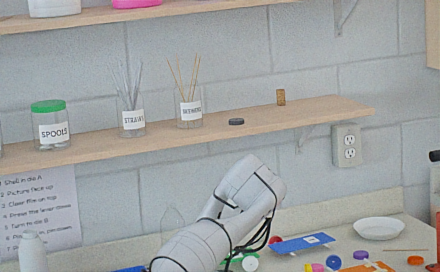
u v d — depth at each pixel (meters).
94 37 2.303
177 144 2.188
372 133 2.631
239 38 2.440
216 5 2.164
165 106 2.400
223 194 1.688
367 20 2.564
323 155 2.587
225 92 2.452
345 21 2.541
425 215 2.742
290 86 2.516
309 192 2.591
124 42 2.333
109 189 2.384
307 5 2.493
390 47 2.604
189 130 2.267
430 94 2.678
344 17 2.488
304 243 2.413
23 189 2.303
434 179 2.685
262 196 1.647
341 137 2.551
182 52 2.391
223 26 2.418
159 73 2.378
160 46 2.367
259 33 2.457
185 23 2.381
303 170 2.573
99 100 2.337
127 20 2.097
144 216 2.432
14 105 2.262
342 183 2.624
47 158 2.103
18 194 2.300
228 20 2.421
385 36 2.593
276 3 2.219
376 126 2.636
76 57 2.296
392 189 2.641
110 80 2.336
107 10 2.173
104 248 2.365
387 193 2.637
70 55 2.290
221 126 2.284
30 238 2.190
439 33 2.566
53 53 2.274
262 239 2.521
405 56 2.630
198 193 2.473
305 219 2.557
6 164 2.078
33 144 2.242
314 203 2.562
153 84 2.378
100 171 2.368
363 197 2.611
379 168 2.659
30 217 2.321
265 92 2.493
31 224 2.325
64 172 2.332
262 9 2.449
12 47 2.237
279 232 2.535
